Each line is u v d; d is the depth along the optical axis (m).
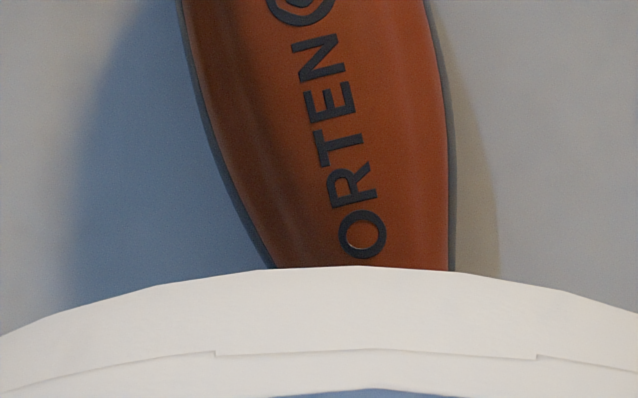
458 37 0.216
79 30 0.218
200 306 0.099
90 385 0.057
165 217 0.214
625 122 0.214
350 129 0.189
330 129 0.189
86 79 0.217
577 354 0.094
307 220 0.190
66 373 0.094
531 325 0.097
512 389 0.055
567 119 0.214
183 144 0.215
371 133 0.190
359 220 0.190
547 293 0.105
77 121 0.216
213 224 0.214
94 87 0.217
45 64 0.217
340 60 0.190
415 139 0.192
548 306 0.101
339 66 0.190
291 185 0.190
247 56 0.191
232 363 0.057
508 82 0.215
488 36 0.216
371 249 0.190
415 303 0.098
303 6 0.190
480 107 0.215
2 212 0.215
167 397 0.055
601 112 0.214
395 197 0.190
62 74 0.217
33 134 0.216
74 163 0.216
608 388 0.056
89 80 0.217
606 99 0.214
